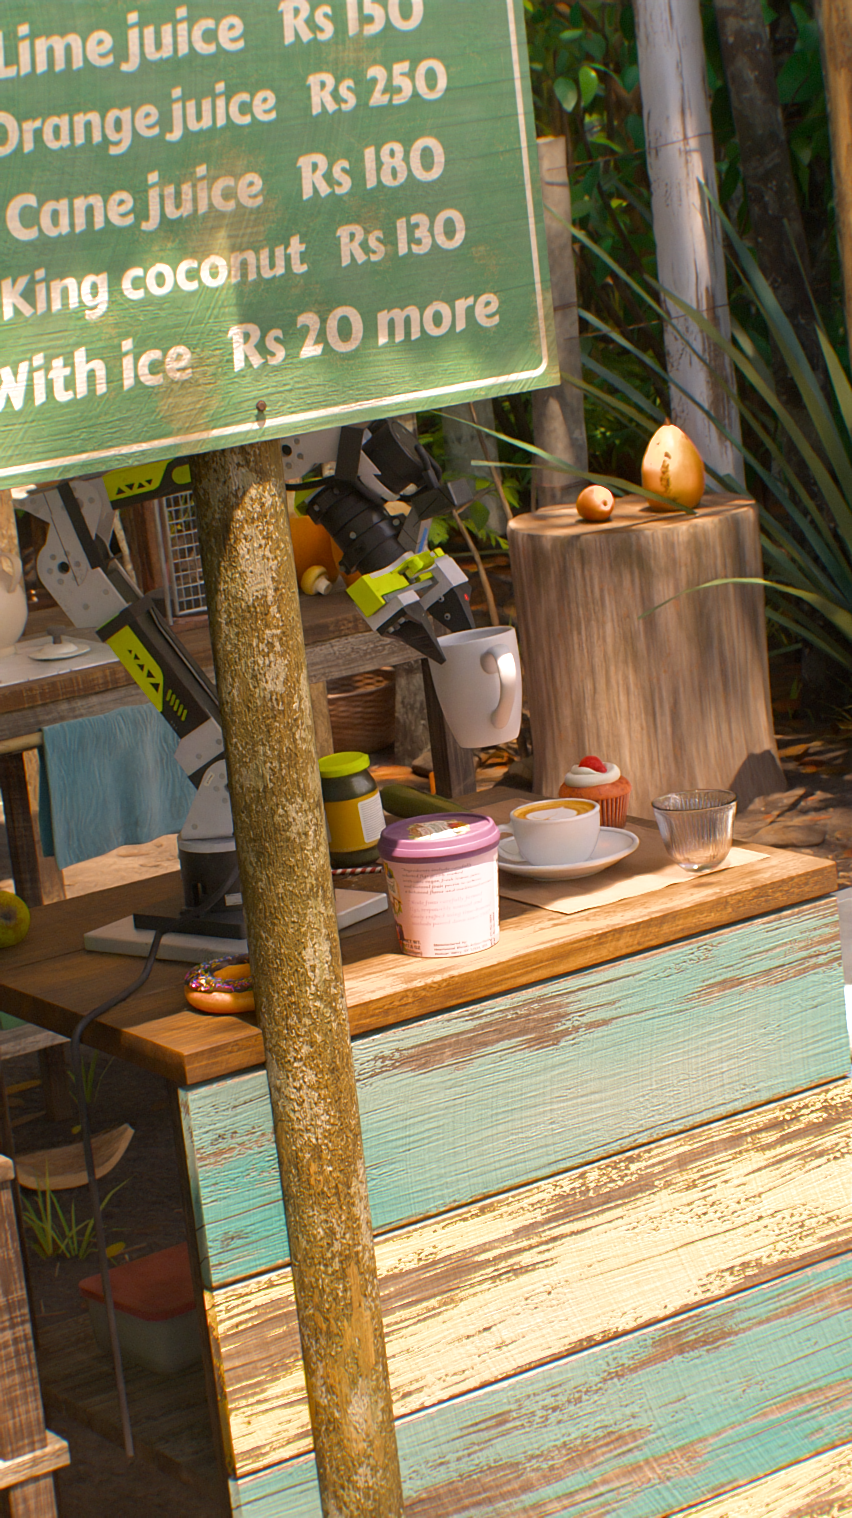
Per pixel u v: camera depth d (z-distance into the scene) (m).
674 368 8.105
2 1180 3.037
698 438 8.091
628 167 9.416
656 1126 3.340
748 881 3.384
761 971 3.388
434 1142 3.195
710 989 3.355
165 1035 3.087
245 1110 3.075
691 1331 3.398
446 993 3.179
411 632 3.220
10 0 2.750
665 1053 3.334
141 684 3.327
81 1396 3.440
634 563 7.199
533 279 3.064
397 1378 3.206
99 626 3.326
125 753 5.055
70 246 2.807
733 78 7.823
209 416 2.899
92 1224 5.173
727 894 3.350
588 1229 3.309
